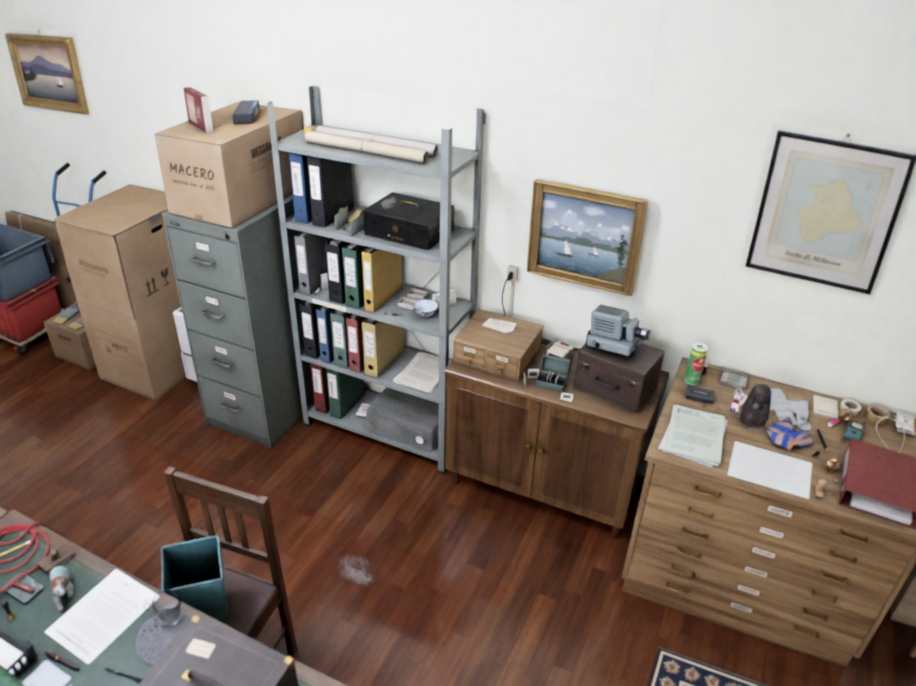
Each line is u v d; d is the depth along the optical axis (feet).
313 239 11.753
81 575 7.644
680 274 10.248
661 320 10.737
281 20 11.031
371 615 10.215
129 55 12.742
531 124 10.126
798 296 9.634
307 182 11.103
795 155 8.728
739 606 9.614
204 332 12.317
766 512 8.685
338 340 12.284
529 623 10.143
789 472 8.734
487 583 10.726
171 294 13.886
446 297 10.749
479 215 11.134
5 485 12.127
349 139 10.455
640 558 9.984
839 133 8.424
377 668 9.508
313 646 9.763
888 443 9.192
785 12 8.045
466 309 11.759
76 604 7.324
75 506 11.790
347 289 11.608
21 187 16.169
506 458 11.393
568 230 10.512
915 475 8.328
